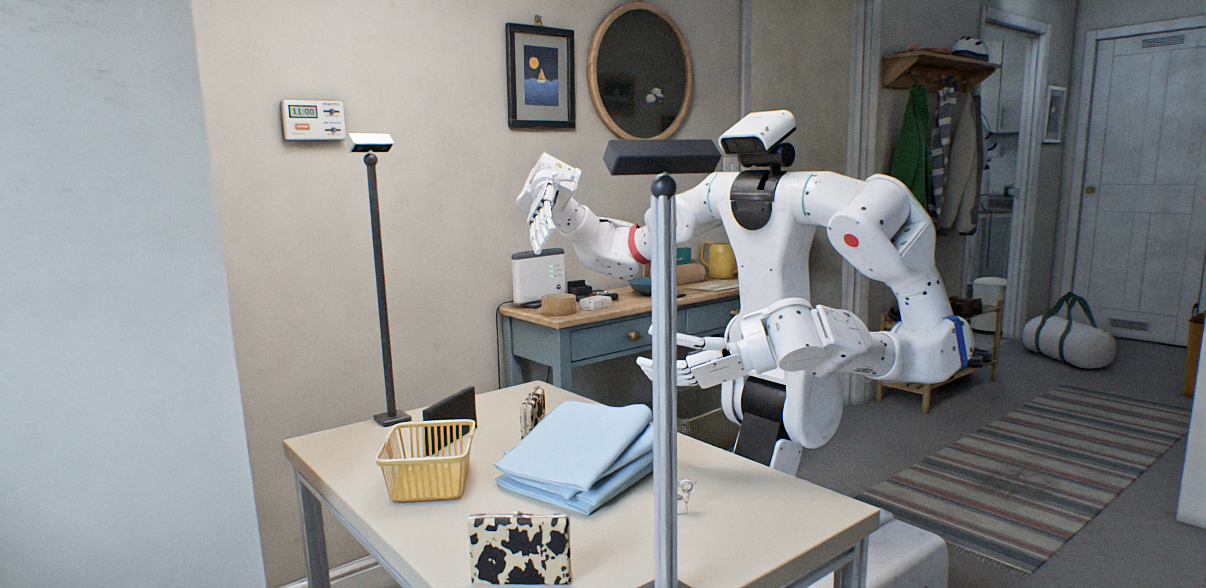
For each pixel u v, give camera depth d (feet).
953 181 12.603
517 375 7.420
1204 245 14.598
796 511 3.540
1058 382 12.995
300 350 6.210
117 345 3.025
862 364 3.964
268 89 5.756
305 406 6.304
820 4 14.710
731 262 8.738
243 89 5.642
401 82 6.438
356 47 6.145
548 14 7.293
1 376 2.795
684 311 7.629
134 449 3.118
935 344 4.164
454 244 6.998
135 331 3.059
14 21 2.673
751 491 3.771
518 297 7.143
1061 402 11.875
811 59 15.064
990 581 6.911
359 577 6.786
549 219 4.702
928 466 9.527
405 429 4.797
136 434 3.115
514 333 7.262
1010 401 12.042
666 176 2.494
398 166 6.532
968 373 12.375
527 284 7.180
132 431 3.104
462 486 3.744
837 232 4.273
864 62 11.022
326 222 6.197
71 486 2.991
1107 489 8.720
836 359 3.840
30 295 2.817
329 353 6.374
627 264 5.897
